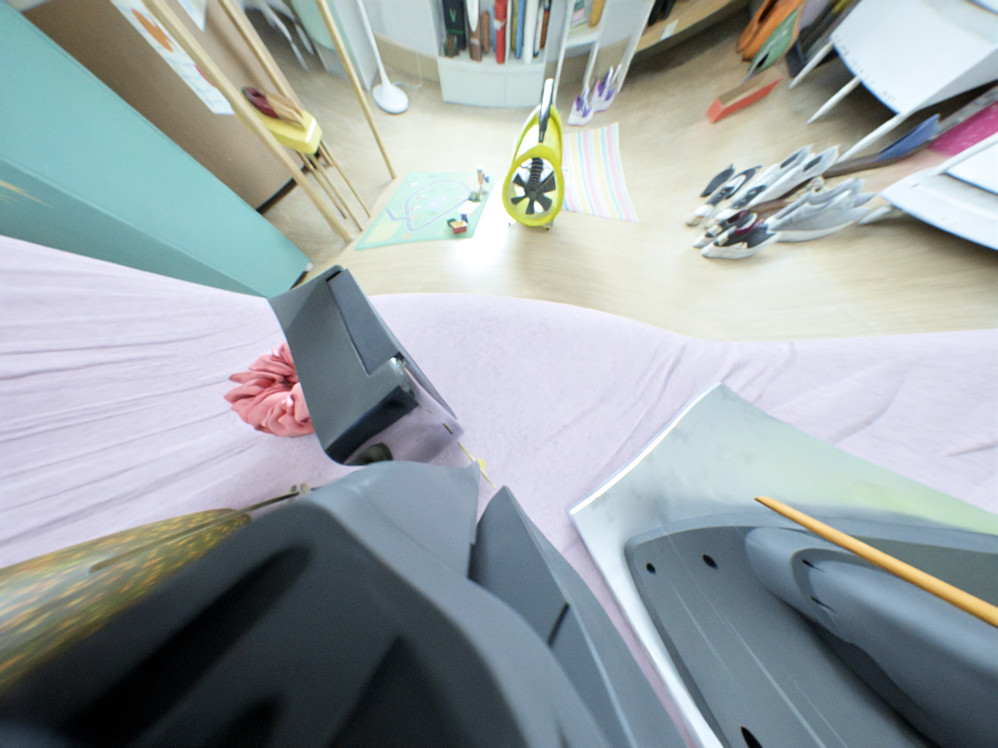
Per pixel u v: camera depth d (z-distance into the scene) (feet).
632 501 0.416
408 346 0.621
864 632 0.308
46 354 0.615
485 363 0.602
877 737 0.314
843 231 3.422
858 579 0.324
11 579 0.318
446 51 6.086
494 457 0.519
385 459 0.250
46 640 0.299
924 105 3.759
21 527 0.474
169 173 2.515
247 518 0.405
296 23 6.989
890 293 2.936
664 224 3.941
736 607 0.331
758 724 0.304
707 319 2.935
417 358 0.605
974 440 0.515
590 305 2.936
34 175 2.180
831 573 0.328
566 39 5.792
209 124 3.794
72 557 0.330
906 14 4.227
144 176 2.428
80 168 2.273
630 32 6.305
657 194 4.369
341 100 6.087
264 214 4.091
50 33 3.226
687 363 0.597
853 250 3.262
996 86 3.749
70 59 2.377
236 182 3.845
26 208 2.532
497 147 5.557
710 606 0.329
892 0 4.413
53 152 2.234
